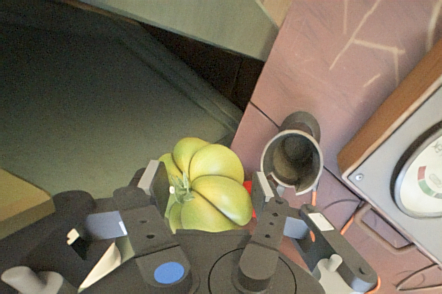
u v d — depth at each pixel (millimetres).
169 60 665
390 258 325
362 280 73
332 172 241
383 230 288
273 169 167
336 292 75
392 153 152
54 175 252
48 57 361
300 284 66
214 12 134
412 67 165
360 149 170
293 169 192
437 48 144
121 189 79
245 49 217
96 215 75
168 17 103
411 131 140
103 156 311
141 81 504
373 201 184
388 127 146
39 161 251
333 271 83
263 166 151
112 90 416
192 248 67
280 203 101
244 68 724
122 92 432
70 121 312
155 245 57
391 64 166
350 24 154
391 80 173
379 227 285
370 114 193
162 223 65
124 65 499
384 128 151
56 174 254
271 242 70
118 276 54
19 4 388
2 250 51
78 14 498
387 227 283
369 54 164
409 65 164
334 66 173
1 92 272
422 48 156
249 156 245
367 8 147
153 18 96
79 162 282
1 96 269
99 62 444
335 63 172
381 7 146
